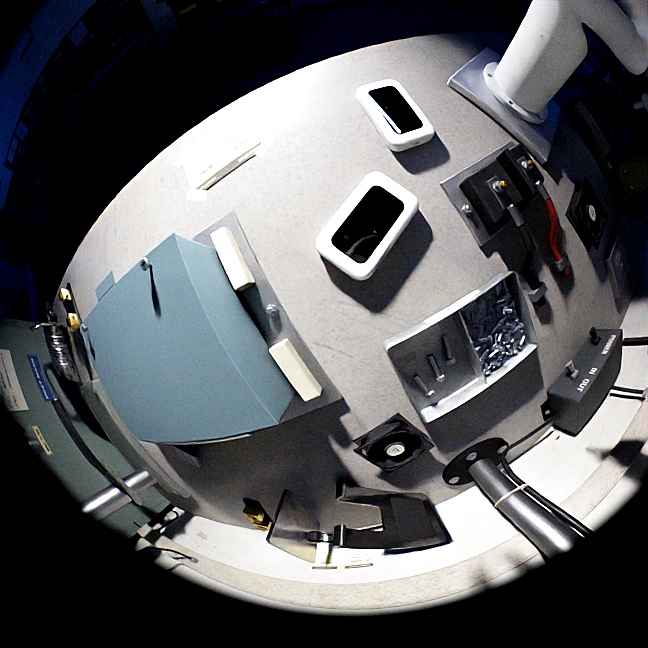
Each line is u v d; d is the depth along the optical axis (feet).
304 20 5.175
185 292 0.482
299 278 0.784
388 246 0.764
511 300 0.761
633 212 0.880
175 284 0.484
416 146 0.893
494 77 0.915
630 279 0.765
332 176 0.860
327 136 0.896
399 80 0.972
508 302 0.761
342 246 0.762
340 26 5.065
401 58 1.012
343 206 0.792
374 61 1.000
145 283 0.481
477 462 0.551
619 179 0.804
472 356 0.685
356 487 0.566
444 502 0.502
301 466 0.609
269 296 0.744
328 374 0.715
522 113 0.869
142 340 0.444
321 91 0.949
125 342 0.436
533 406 0.651
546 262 0.800
